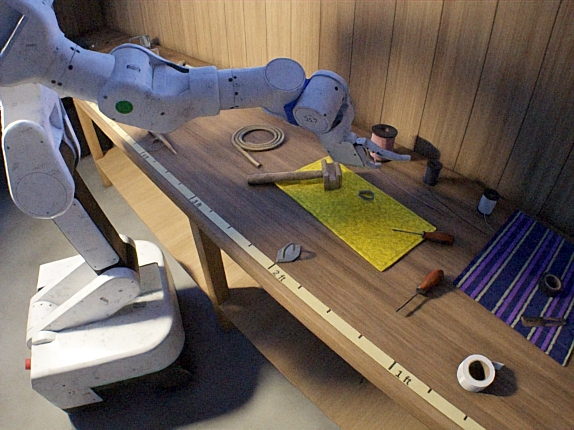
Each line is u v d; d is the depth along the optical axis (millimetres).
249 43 1414
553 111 700
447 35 816
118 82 504
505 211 845
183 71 631
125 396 1222
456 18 774
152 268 1289
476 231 792
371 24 967
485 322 607
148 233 1912
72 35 2485
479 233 787
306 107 619
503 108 798
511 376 519
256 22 1320
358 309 644
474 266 709
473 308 633
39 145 658
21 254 1765
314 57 1196
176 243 1558
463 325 607
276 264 728
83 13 2453
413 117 1021
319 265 725
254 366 1349
